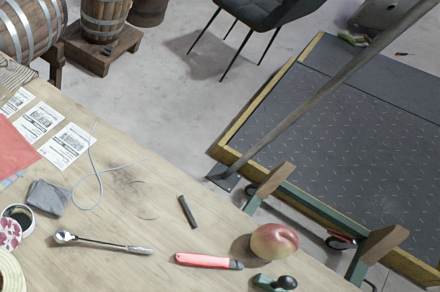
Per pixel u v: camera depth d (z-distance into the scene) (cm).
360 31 241.9
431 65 220.6
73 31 220.8
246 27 246.0
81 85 213.6
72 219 64.5
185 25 248.1
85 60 216.7
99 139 75.4
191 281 57.7
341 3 262.1
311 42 229.6
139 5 234.7
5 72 85.2
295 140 177.6
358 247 137.6
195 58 227.1
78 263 59.7
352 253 150.7
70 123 77.9
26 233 61.2
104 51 205.3
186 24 248.8
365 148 174.2
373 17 224.5
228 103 203.4
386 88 200.9
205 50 231.7
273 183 145.2
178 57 227.9
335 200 157.5
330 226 156.7
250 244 59.3
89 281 58.0
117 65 223.9
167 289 57.1
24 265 59.7
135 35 217.7
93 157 72.6
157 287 57.3
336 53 222.8
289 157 171.6
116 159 72.3
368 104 191.6
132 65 223.8
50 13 144.3
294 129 181.9
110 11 187.3
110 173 70.3
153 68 221.9
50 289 57.3
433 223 150.4
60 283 57.8
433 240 146.0
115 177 69.7
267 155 172.4
